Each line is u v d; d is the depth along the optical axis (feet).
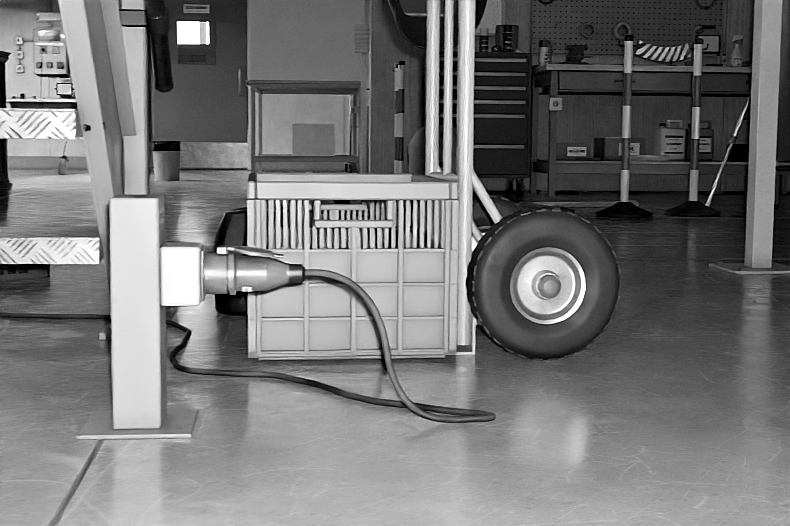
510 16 27.842
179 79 46.368
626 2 28.007
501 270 6.553
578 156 27.166
